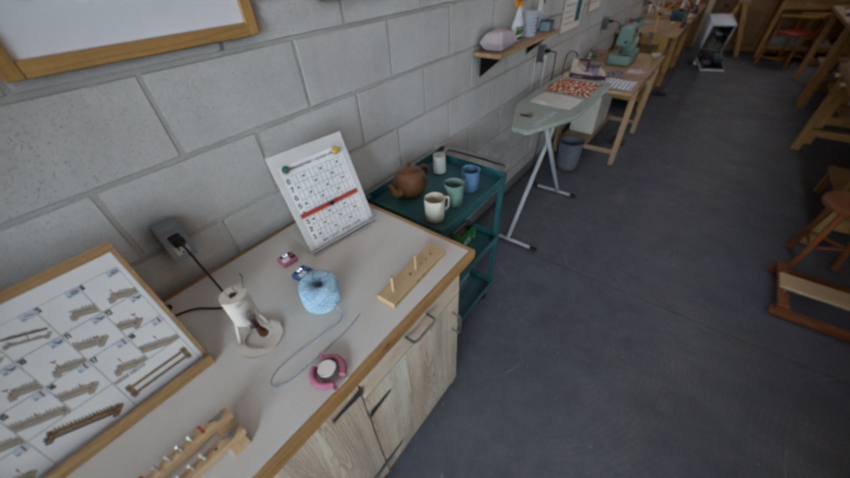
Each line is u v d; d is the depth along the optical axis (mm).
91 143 717
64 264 642
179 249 889
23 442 602
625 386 1590
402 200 1416
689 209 2609
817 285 1880
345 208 1118
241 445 643
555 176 2566
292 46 981
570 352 1734
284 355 801
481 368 1686
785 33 5071
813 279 1992
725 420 1462
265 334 748
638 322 1854
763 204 2621
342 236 1110
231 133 934
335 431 832
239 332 797
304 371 768
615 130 3756
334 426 819
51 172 686
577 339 1789
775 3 5615
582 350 1740
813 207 2568
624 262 2205
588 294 2016
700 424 1454
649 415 1489
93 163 731
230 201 1003
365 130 1330
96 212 766
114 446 663
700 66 5306
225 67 863
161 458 644
